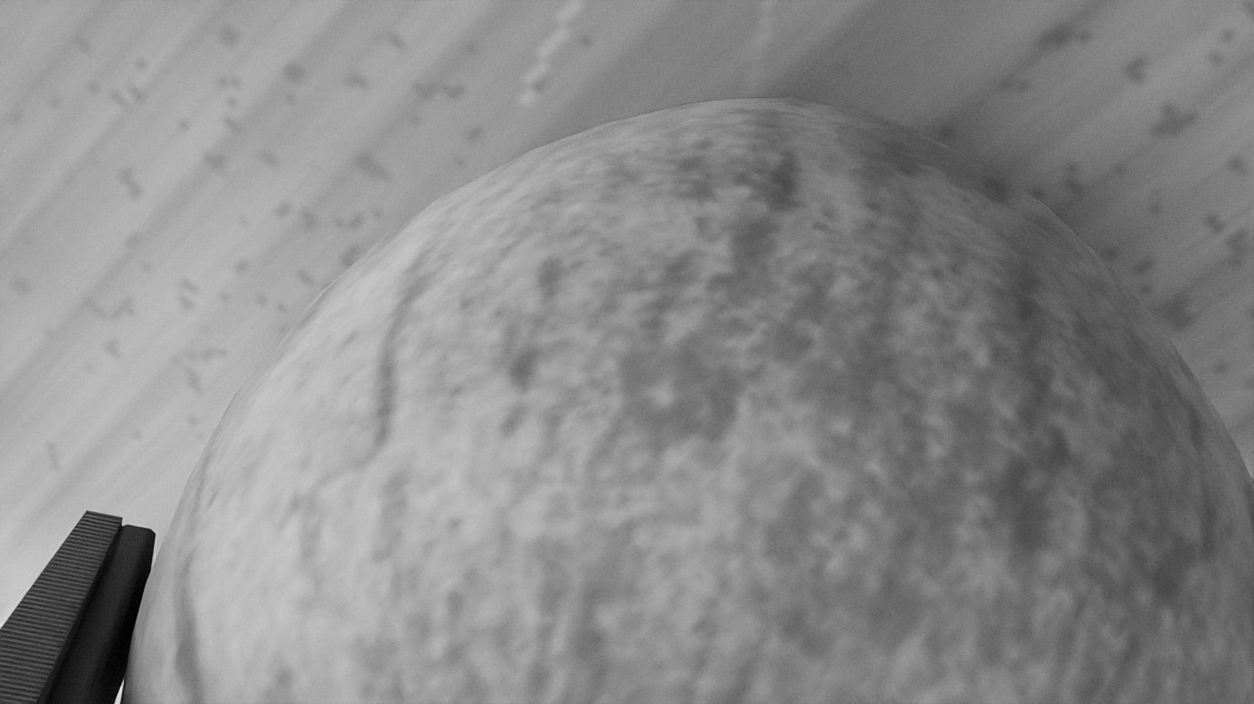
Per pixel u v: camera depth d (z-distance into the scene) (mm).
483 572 80
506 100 135
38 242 151
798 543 79
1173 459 91
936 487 82
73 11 139
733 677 78
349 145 140
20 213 150
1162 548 87
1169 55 123
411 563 82
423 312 91
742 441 81
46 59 142
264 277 148
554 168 99
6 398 160
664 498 80
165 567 96
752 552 79
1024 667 80
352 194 142
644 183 94
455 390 86
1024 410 86
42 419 160
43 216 149
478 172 139
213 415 156
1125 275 131
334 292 101
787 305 86
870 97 129
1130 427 90
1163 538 87
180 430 158
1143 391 93
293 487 88
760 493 80
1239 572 91
